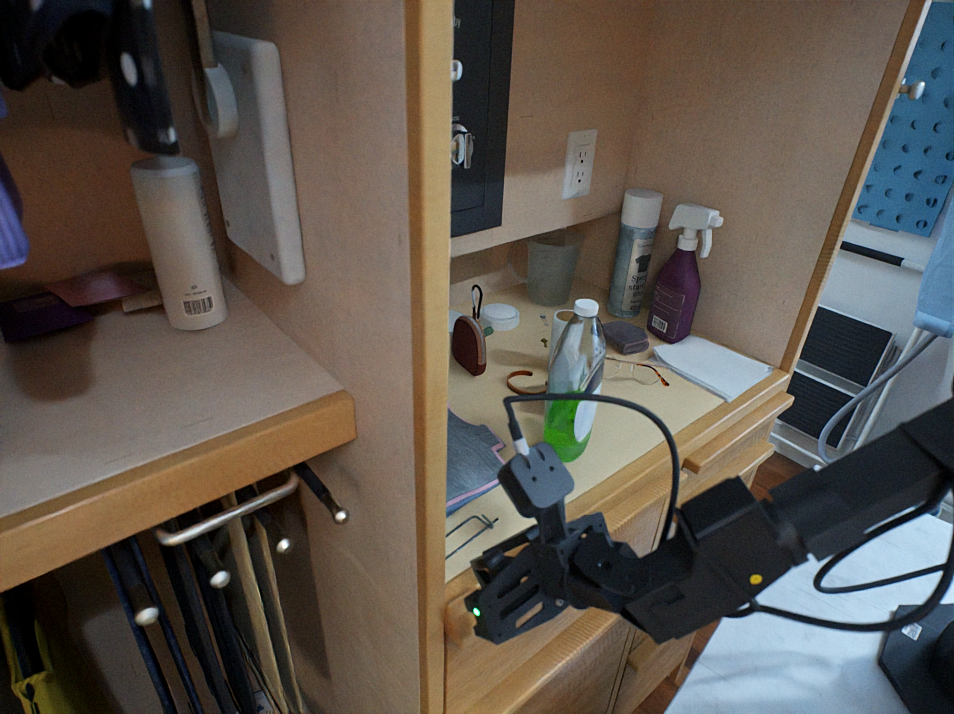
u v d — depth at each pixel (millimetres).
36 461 467
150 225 587
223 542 718
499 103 865
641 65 1032
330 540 771
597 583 444
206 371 584
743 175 964
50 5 265
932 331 1472
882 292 1842
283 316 643
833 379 2039
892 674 581
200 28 467
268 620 804
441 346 437
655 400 922
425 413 458
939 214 1671
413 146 361
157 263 610
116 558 507
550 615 494
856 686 579
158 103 306
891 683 582
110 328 648
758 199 958
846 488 379
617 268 1119
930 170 1640
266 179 497
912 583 686
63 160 677
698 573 385
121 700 1060
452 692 695
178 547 580
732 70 927
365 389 532
